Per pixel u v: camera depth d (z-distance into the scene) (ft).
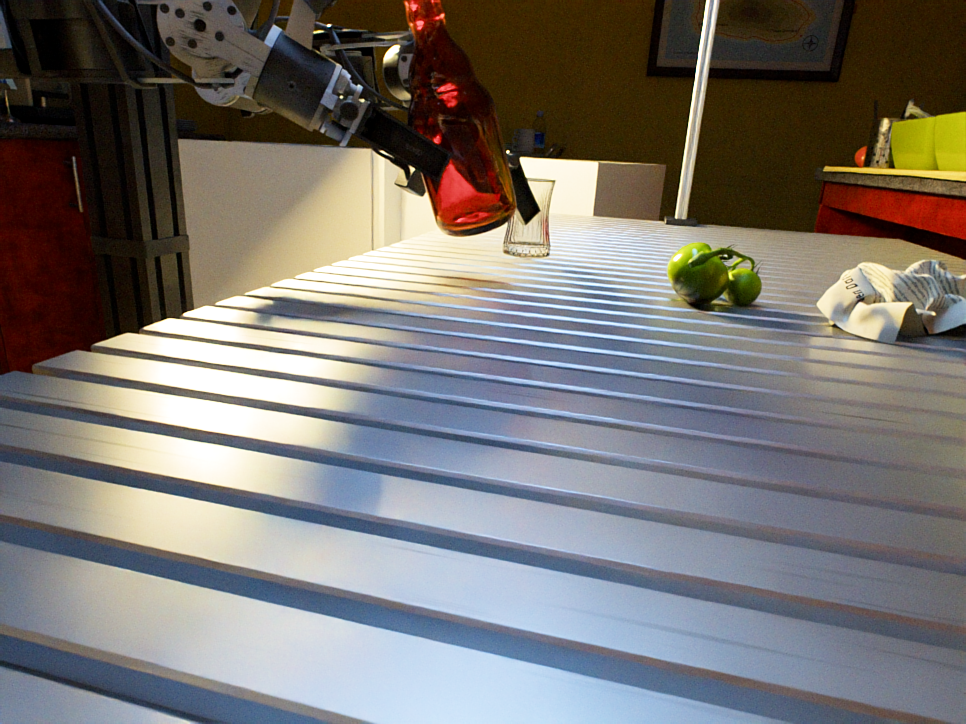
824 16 9.704
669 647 0.529
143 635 0.511
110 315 2.088
